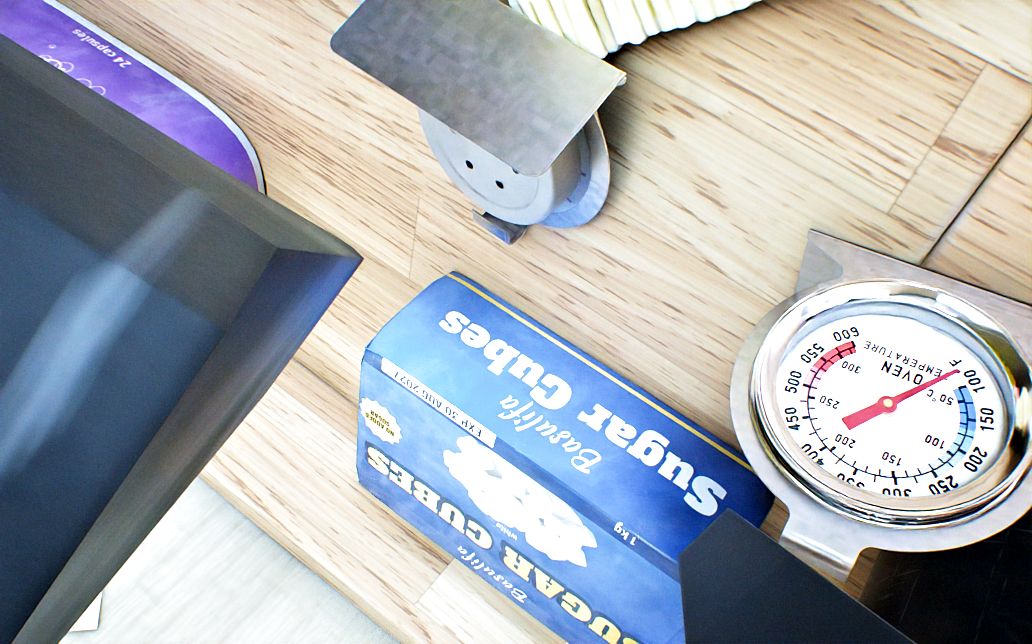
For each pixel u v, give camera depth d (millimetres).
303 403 419
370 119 301
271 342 51
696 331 270
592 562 286
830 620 95
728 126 224
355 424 418
